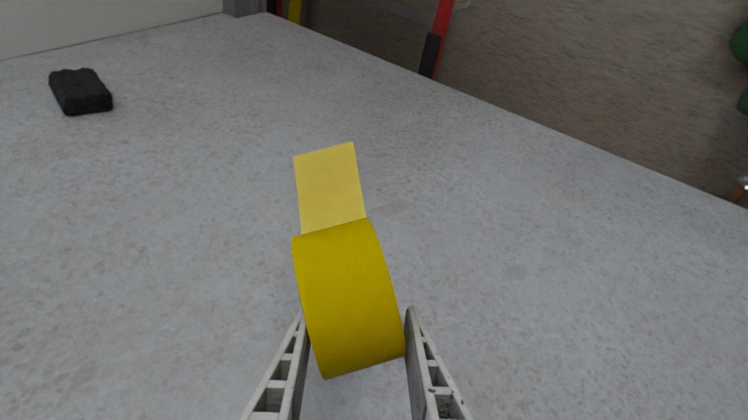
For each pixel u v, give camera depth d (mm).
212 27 746
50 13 576
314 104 589
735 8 795
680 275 431
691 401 323
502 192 495
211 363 291
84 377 272
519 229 449
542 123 1097
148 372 280
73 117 483
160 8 702
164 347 294
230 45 699
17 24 551
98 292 319
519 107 1110
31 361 274
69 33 606
